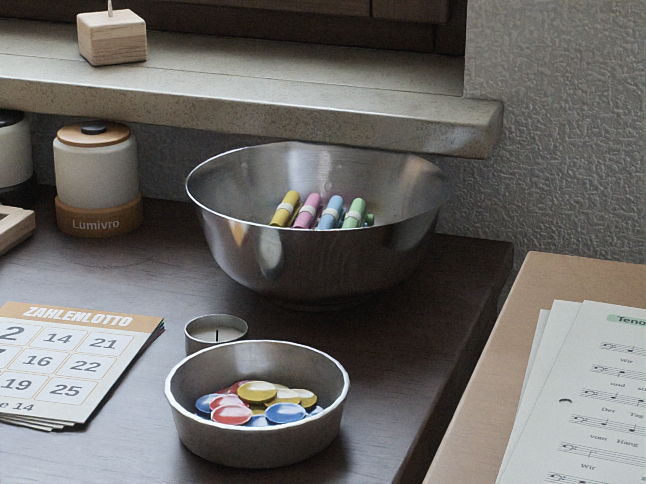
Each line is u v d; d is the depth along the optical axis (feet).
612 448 1.847
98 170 3.106
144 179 3.453
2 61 3.366
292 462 2.247
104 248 3.110
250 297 2.868
